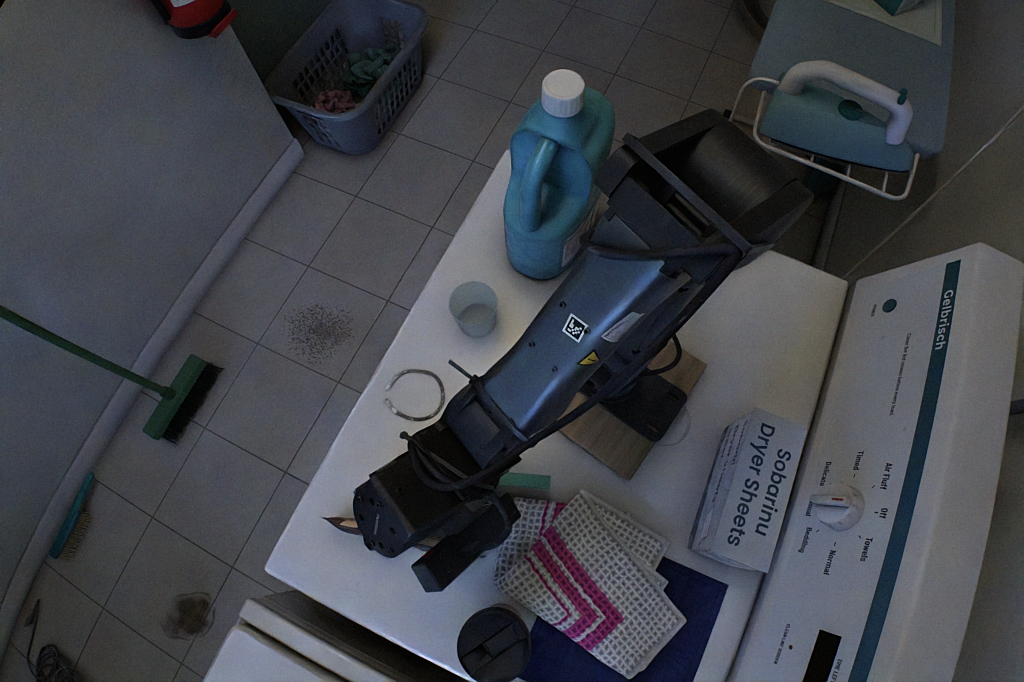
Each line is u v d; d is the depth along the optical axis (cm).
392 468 42.4
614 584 60.4
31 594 141.4
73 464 147.1
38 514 140.0
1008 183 83.6
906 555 48.6
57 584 143.0
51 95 101.9
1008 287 56.3
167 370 165.8
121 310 145.7
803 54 95.8
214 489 153.8
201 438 158.8
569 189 63.5
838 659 48.6
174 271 159.4
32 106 98.7
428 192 188.1
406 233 182.6
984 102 101.0
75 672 134.7
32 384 125.6
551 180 63.5
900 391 58.8
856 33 98.3
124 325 148.8
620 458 65.8
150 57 121.2
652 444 66.4
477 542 49.2
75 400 141.1
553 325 35.5
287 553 63.3
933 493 49.4
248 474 155.5
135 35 114.6
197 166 151.1
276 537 149.7
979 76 106.7
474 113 199.9
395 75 180.4
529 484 62.4
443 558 47.9
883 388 61.2
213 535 149.4
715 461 66.3
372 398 69.8
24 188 105.1
